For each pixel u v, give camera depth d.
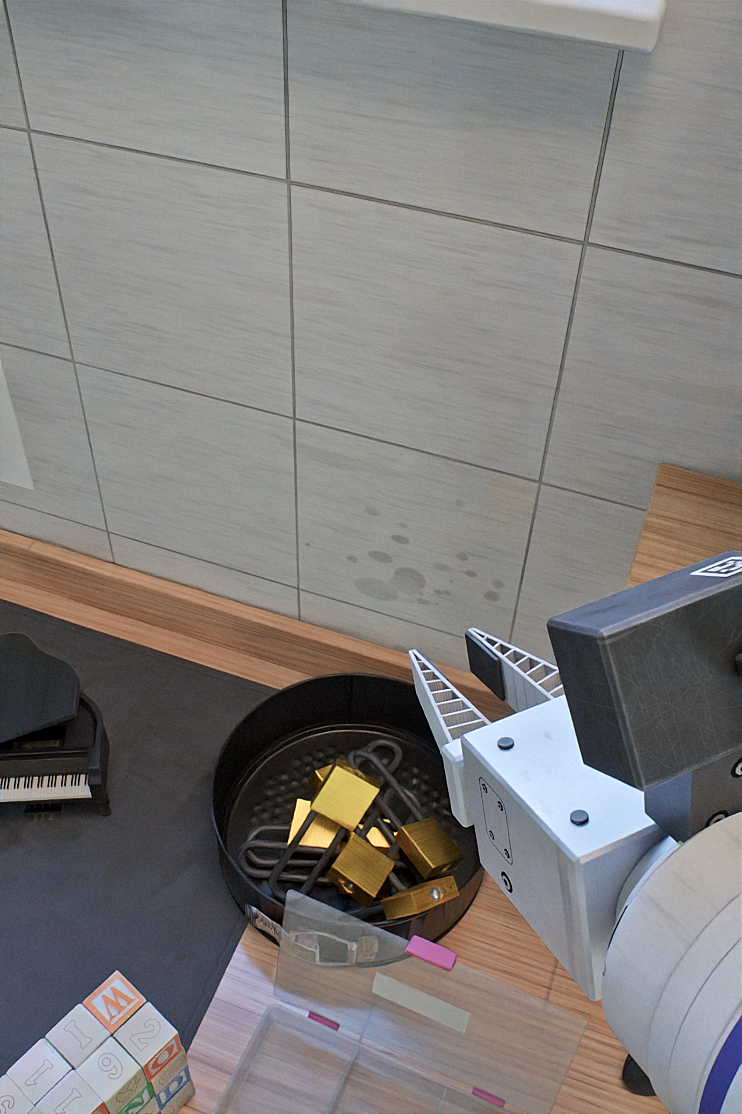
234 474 0.923
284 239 0.743
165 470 0.951
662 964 0.292
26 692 0.887
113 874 0.900
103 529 1.042
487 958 0.860
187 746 0.991
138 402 0.904
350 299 0.757
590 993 0.353
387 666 0.999
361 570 0.950
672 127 0.600
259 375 0.836
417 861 0.855
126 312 0.840
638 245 0.655
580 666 0.294
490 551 0.878
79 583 1.086
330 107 0.664
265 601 1.029
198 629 1.066
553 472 0.799
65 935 0.862
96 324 0.860
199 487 0.950
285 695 0.945
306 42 0.641
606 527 0.817
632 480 0.778
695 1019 0.275
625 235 0.653
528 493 0.821
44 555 1.075
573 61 0.594
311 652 1.026
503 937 0.873
